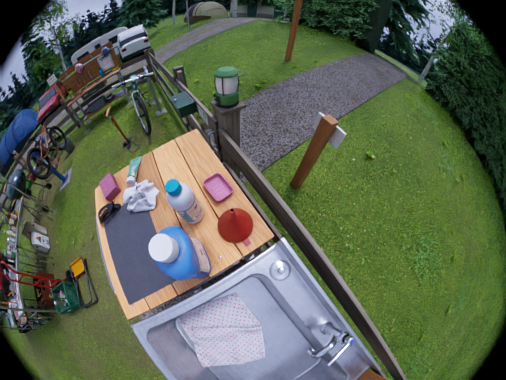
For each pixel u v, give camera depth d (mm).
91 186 1439
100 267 1057
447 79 888
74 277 907
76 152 1693
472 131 842
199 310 553
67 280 792
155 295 389
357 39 2197
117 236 453
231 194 560
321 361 442
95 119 2126
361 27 1805
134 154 1683
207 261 411
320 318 388
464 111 900
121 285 380
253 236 500
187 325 516
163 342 363
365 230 1146
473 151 941
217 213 527
